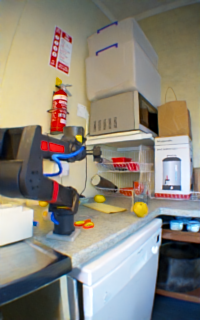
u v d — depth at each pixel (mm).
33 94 921
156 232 791
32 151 246
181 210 828
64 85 1026
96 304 379
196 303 1010
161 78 1504
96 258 444
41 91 968
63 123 979
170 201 1084
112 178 1606
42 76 968
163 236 962
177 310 972
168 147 1170
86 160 1283
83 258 380
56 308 349
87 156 1320
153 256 769
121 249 507
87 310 371
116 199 1214
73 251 377
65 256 348
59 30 1056
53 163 1047
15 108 829
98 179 1266
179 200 1108
